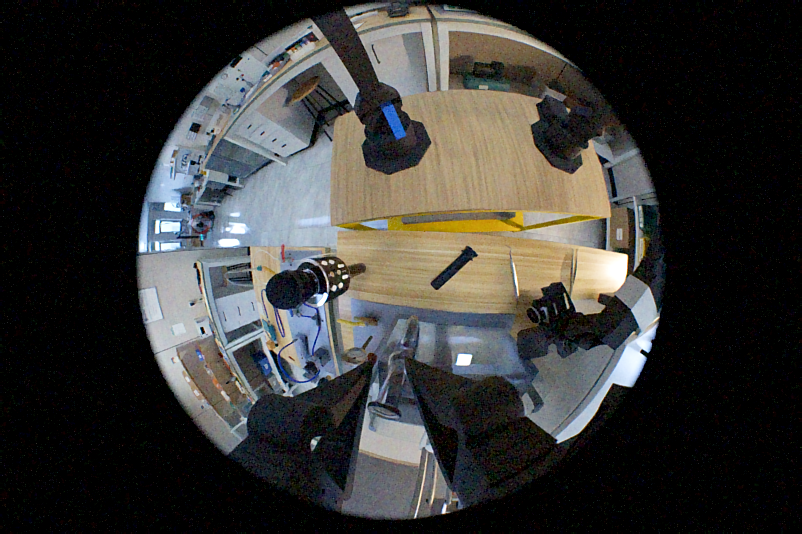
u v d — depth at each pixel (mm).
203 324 766
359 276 378
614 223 474
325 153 1216
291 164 1346
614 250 529
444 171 325
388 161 346
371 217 383
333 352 416
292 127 896
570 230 776
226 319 970
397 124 237
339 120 374
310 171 1279
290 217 1402
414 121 314
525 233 898
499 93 239
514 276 279
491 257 297
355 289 385
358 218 392
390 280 358
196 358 609
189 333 628
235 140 641
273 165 1440
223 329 915
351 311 390
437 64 580
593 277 219
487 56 389
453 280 323
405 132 259
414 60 386
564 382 137
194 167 942
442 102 292
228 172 1219
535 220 863
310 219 1327
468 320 318
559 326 140
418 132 316
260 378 1565
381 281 364
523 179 277
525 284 282
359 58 89
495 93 243
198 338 743
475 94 261
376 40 242
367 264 368
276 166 1423
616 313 57
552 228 828
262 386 1529
